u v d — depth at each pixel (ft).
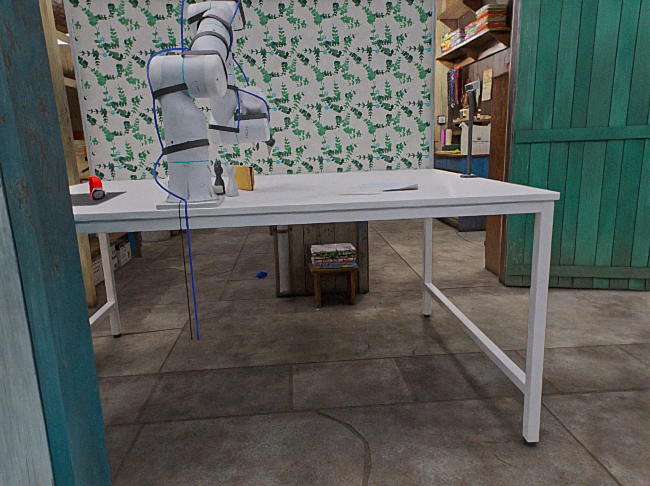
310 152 8.776
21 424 2.128
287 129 8.654
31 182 1.955
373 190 5.636
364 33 8.419
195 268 13.828
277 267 10.848
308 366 7.634
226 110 5.610
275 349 8.288
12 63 1.875
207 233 19.111
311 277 10.964
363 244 10.820
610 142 10.131
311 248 10.574
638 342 8.159
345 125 8.726
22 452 2.156
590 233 10.596
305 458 5.457
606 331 8.627
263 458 5.483
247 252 15.614
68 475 2.203
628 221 10.393
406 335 8.688
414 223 19.813
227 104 5.591
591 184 10.377
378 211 4.798
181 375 7.494
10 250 1.965
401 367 7.513
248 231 19.248
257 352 8.196
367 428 5.964
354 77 8.561
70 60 17.864
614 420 6.014
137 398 6.872
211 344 8.589
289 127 8.649
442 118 22.857
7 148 1.886
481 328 8.903
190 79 4.466
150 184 7.578
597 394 6.601
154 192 6.300
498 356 6.202
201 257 15.134
